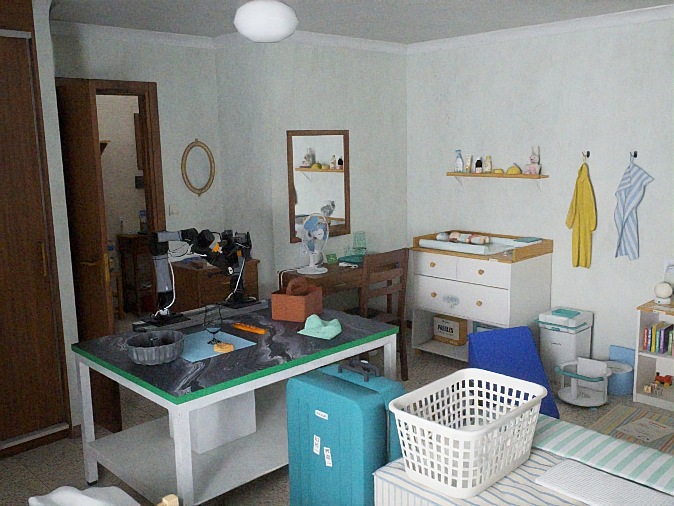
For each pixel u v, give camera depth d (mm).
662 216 4298
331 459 2663
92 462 3347
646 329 4201
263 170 4782
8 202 3564
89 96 3578
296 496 2865
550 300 4944
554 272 4891
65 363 3827
